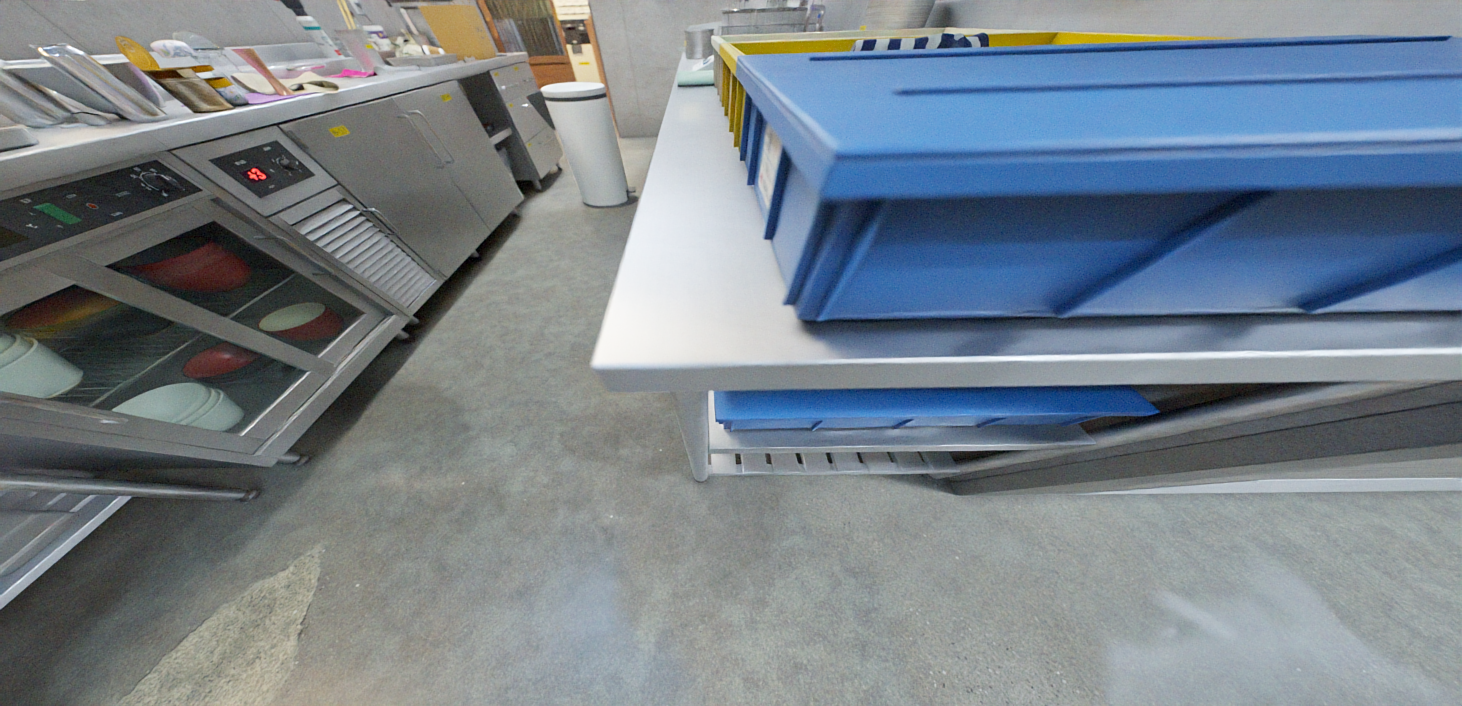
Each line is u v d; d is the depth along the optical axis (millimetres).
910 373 174
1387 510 768
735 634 643
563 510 815
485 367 1163
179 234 691
